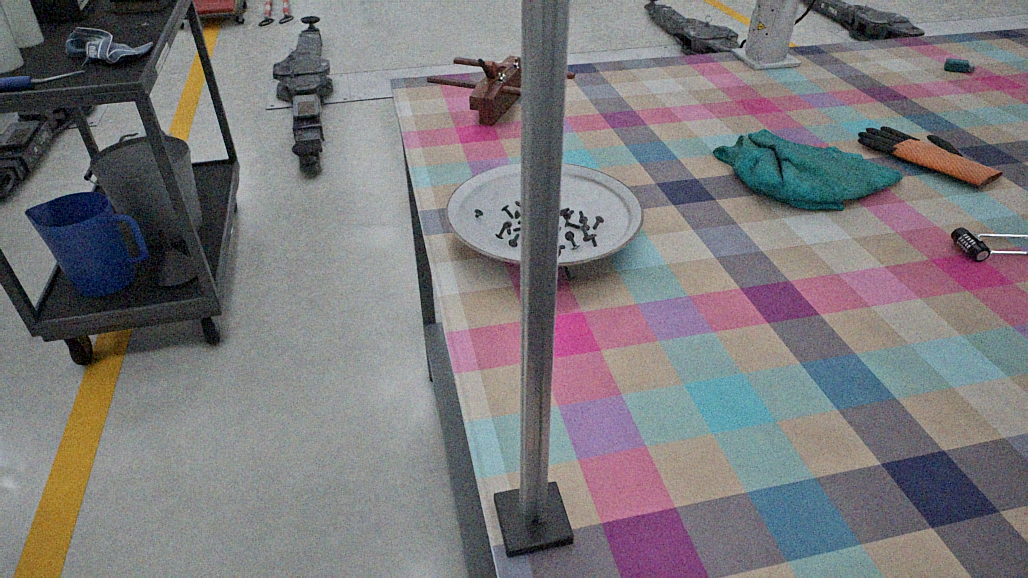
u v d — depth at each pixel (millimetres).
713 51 4074
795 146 1141
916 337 803
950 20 4849
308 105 3331
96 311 1925
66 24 1959
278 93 3653
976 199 1061
